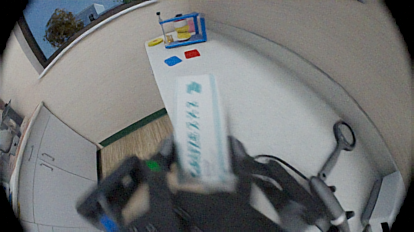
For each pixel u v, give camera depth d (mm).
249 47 400
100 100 784
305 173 152
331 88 196
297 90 257
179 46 467
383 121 80
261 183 81
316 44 190
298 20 193
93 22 422
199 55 389
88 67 560
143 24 583
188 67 350
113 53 612
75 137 748
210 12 493
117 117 996
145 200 808
